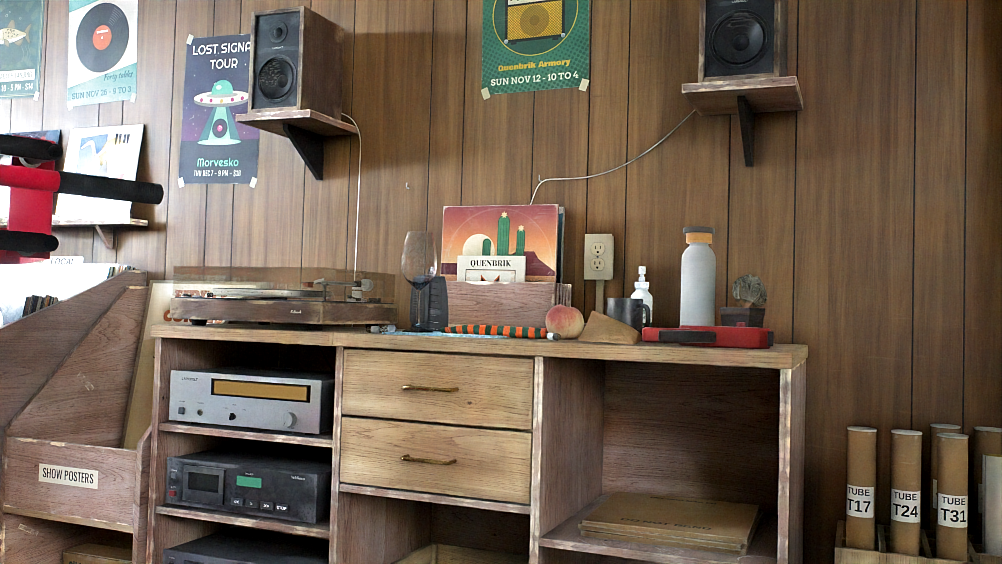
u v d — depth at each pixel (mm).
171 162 2804
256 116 2390
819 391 2050
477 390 1844
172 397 2159
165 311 2724
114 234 2880
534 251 2218
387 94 2518
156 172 2825
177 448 2225
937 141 1980
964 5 1972
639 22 2250
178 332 2129
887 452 1990
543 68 2342
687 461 2143
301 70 2348
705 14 1956
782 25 1945
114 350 2659
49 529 2453
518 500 1800
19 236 1573
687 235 1940
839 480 2025
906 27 2014
